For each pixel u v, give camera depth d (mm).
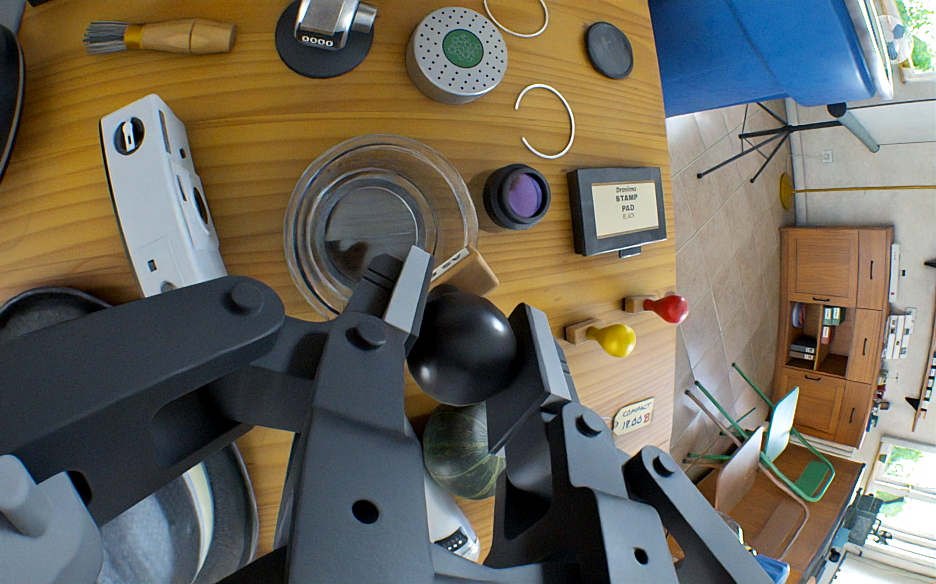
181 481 129
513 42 278
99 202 127
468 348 74
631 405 368
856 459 2092
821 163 2322
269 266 195
